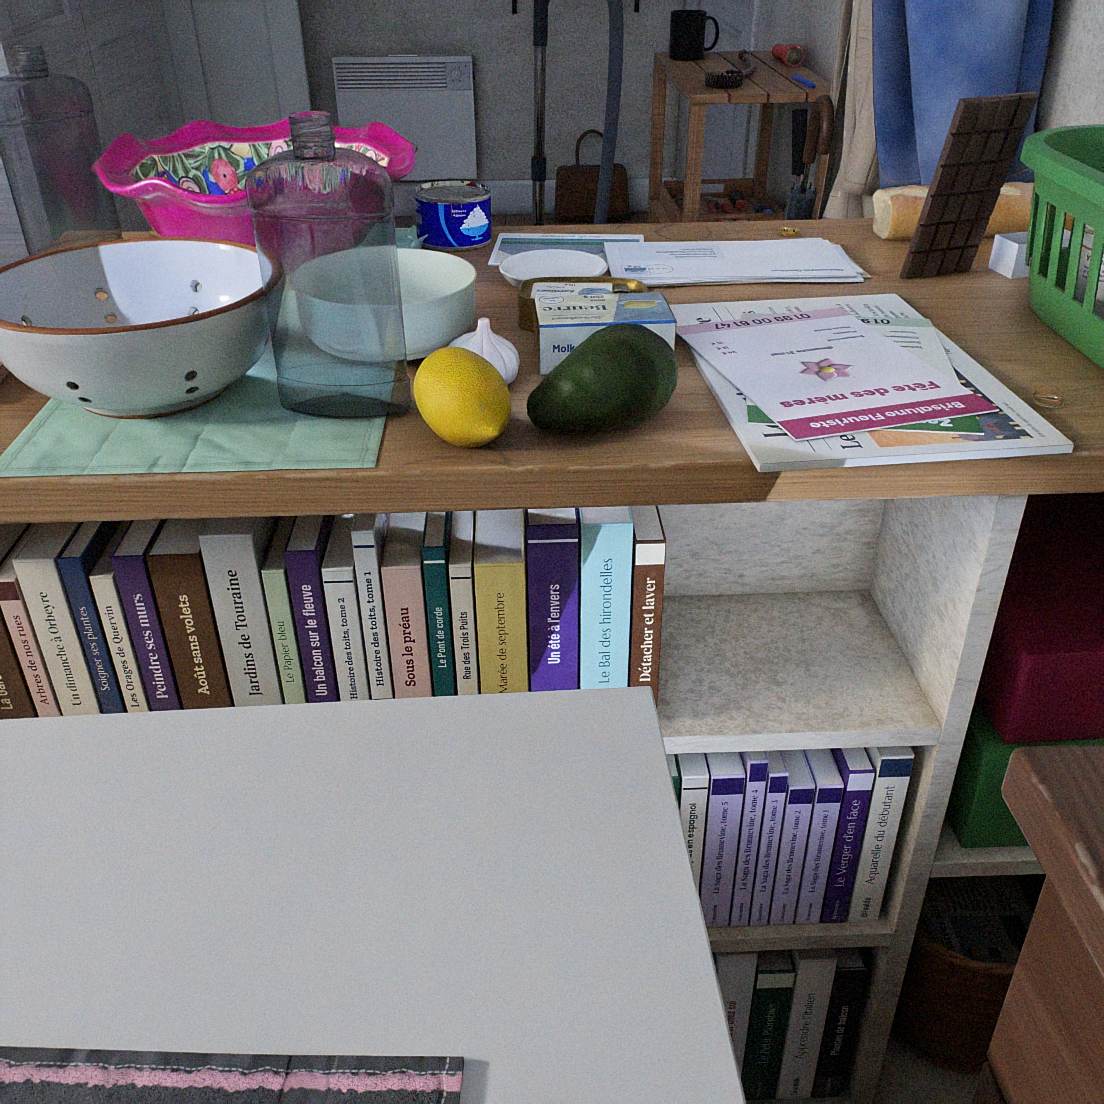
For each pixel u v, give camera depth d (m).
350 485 0.660
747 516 0.936
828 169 1.858
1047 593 0.883
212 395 0.738
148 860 0.545
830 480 0.674
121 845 0.553
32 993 0.481
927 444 0.666
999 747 0.862
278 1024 0.466
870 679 0.874
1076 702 0.846
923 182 1.365
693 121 2.108
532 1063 0.450
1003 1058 0.494
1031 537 0.958
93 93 2.482
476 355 0.675
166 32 3.667
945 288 0.938
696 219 2.210
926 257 0.951
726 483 0.671
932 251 0.947
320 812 0.571
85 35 2.450
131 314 0.802
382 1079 0.440
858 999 1.019
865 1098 1.086
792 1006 1.021
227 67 3.737
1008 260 0.958
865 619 0.944
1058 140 0.865
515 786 0.586
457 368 0.658
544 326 0.760
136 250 0.796
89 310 0.788
